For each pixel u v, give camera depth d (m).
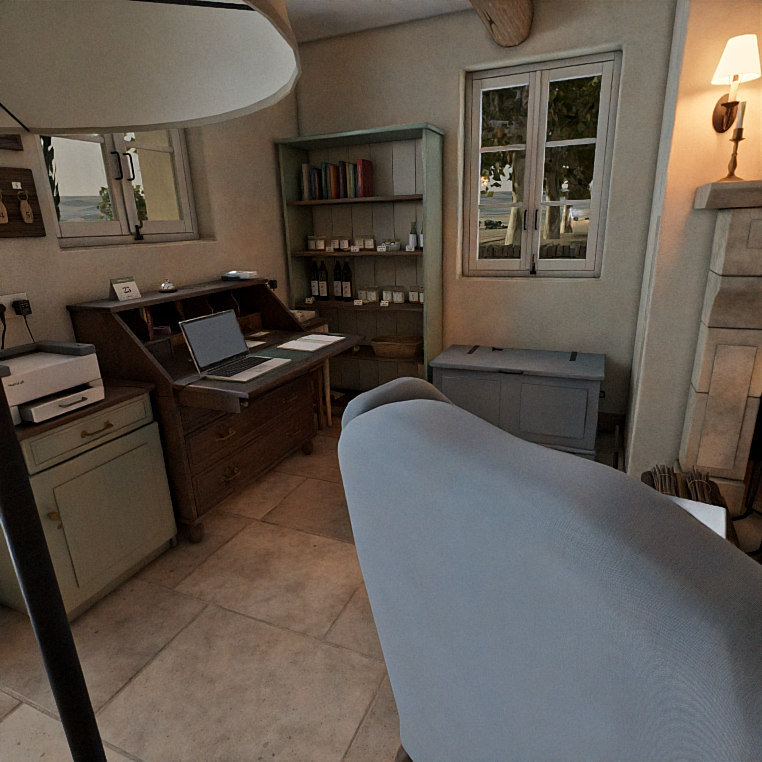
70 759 1.308
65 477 1.664
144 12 0.422
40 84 0.454
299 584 1.918
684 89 2.023
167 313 2.372
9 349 1.744
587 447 2.739
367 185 3.207
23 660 1.617
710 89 1.991
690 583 0.381
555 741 0.547
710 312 2.052
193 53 0.422
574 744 0.518
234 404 1.869
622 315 2.947
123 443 1.859
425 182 2.851
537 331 3.168
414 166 3.158
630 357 2.996
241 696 1.467
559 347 3.143
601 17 2.579
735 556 0.402
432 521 0.602
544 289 3.077
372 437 0.674
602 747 0.479
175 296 2.222
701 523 0.431
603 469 0.482
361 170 3.125
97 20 0.433
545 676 0.518
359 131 2.897
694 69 1.992
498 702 0.627
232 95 0.418
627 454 2.660
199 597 1.868
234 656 1.605
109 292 2.093
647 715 0.412
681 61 2.005
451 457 0.566
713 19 1.927
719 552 0.402
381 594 0.844
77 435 1.691
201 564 2.057
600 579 0.408
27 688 1.517
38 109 0.462
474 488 0.525
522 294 3.138
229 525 2.315
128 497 1.896
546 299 3.090
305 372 2.830
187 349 2.469
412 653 0.821
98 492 1.777
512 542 0.483
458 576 0.597
